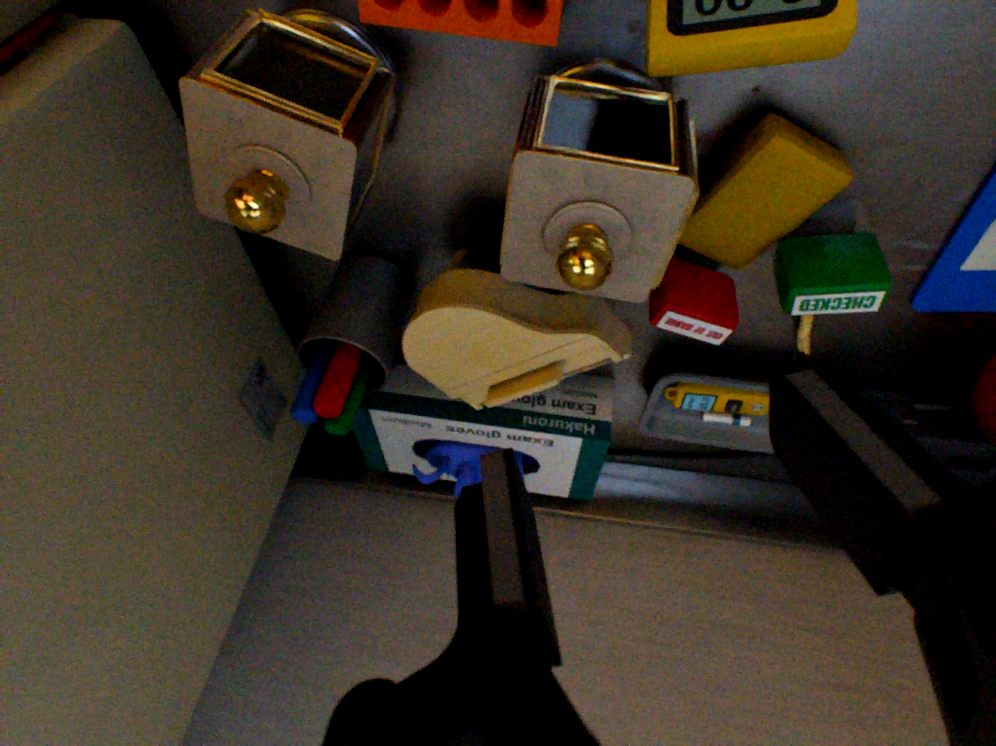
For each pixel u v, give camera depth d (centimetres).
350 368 39.1
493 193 37.9
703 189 33.1
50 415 28.3
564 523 61.8
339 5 30.0
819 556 58.6
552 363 38.9
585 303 37.3
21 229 25.9
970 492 8.7
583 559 59.4
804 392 10.6
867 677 52.2
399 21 26.9
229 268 41.5
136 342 33.3
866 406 10.5
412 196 39.2
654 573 58.3
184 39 32.8
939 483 8.9
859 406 10.5
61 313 28.3
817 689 51.7
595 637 54.9
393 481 63.9
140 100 31.8
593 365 40.5
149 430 35.2
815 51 21.2
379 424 52.1
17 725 28.8
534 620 9.2
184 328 37.4
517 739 7.2
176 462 38.0
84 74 28.4
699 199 33.1
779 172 30.4
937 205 33.7
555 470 53.7
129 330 32.7
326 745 7.8
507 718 7.4
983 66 27.8
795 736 49.7
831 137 31.4
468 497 11.4
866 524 9.2
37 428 27.7
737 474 62.3
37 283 26.9
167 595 38.6
